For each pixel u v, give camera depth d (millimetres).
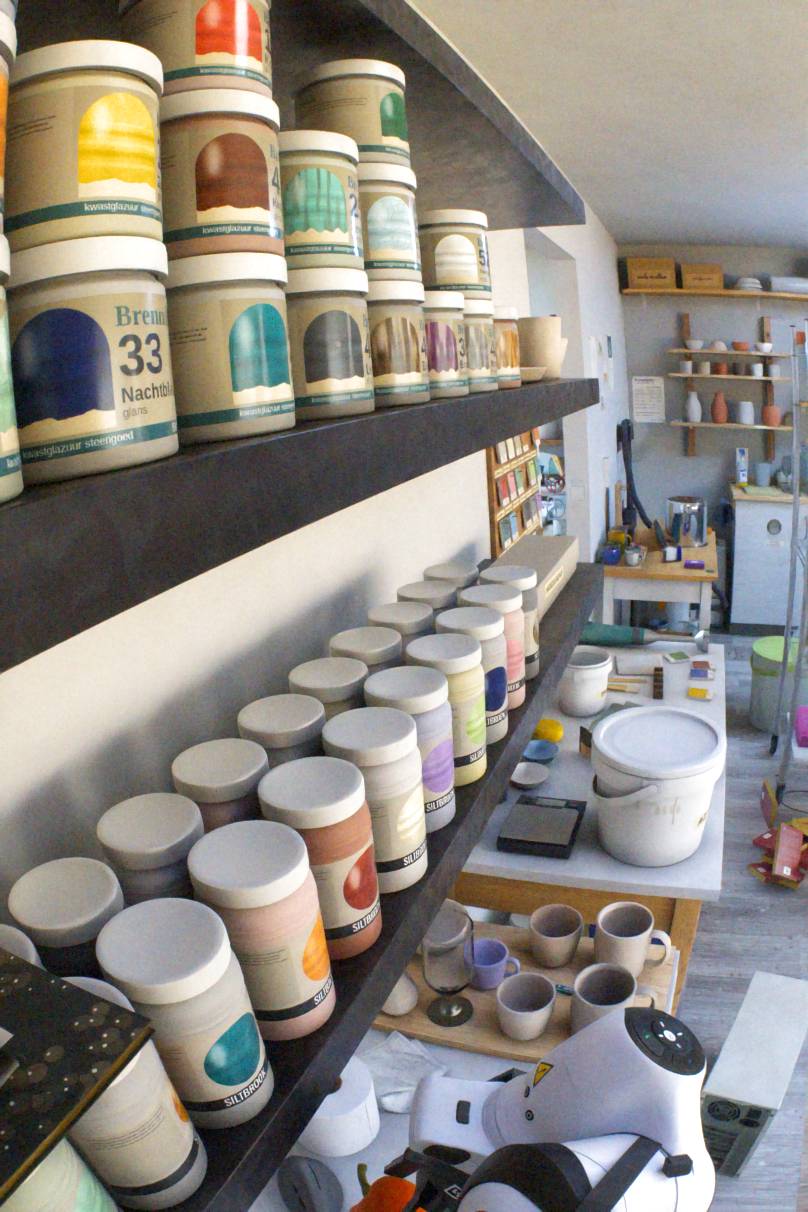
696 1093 360
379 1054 926
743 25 1046
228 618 770
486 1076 875
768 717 3129
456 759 737
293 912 416
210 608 741
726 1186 1138
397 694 643
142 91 248
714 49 1207
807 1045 1480
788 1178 1099
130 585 272
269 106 332
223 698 768
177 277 334
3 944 343
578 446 2945
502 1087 451
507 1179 302
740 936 1961
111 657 610
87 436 270
